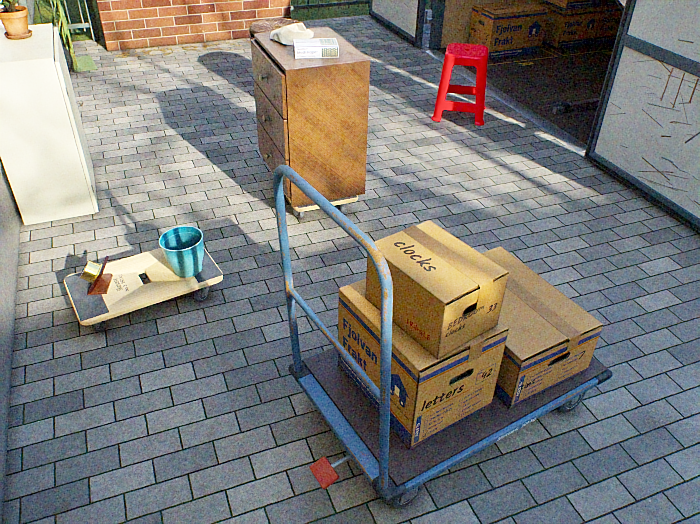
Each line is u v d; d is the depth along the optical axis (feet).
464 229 10.408
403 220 10.606
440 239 5.837
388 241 5.763
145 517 6.112
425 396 5.621
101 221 10.432
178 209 10.780
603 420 7.179
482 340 5.662
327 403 6.509
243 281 9.174
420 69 16.792
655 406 7.361
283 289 9.037
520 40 17.539
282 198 5.462
